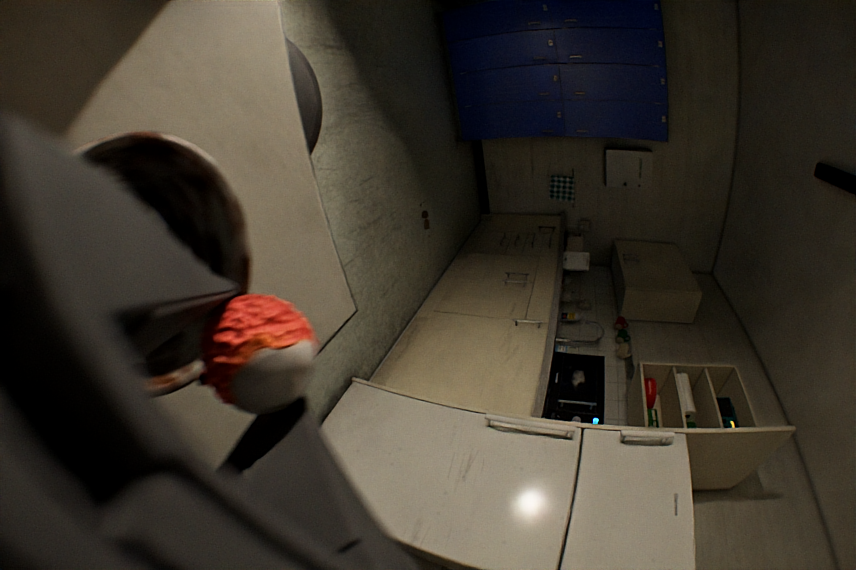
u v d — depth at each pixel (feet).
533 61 6.220
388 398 4.099
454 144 8.093
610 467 2.591
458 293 6.676
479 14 5.942
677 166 7.152
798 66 2.586
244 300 0.229
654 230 8.500
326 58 3.433
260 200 0.618
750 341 5.327
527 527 2.262
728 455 2.568
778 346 4.101
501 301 6.171
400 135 5.517
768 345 4.500
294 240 0.732
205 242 0.345
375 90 4.603
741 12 3.686
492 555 2.070
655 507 2.011
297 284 0.752
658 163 7.402
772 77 3.493
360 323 4.842
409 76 5.555
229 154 0.519
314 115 1.772
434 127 6.854
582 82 6.048
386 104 4.960
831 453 1.893
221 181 0.264
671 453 2.450
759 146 4.705
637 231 8.790
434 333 5.652
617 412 5.141
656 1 4.087
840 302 2.379
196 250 0.364
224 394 0.196
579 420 3.687
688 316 6.566
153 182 0.280
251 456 0.196
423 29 5.834
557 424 3.374
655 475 2.311
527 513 2.398
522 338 5.140
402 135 5.583
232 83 0.479
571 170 8.746
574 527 2.134
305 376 0.232
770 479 2.613
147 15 0.256
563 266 7.520
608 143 7.809
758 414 3.734
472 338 5.368
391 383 4.714
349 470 3.116
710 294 7.325
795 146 3.338
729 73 4.913
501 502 2.569
